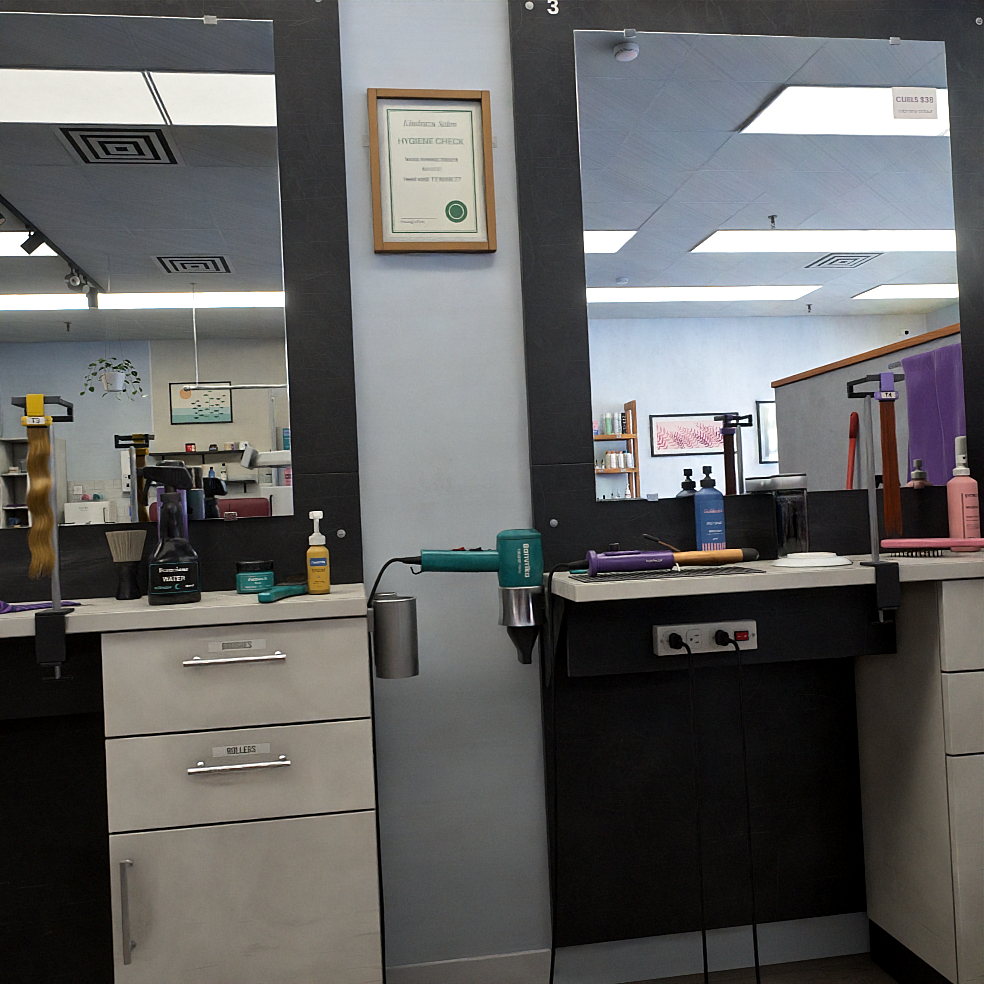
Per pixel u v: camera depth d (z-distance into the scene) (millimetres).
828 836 2025
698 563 1732
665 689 1979
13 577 1793
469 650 1947
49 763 1795
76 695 1643
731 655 1822
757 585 1664
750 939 2023
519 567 1790
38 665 1635
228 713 1532
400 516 1933
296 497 1875
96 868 1803
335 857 1552
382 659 1651
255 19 1885
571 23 1982
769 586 1668
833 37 2070
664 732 1976
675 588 1642
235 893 1527
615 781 1958
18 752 1787
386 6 1953
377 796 1782
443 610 1941
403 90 1930
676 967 1997
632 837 1961
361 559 1891
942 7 2111
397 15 1956
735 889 1991
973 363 2101
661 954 1993
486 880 1941
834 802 2028
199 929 1518
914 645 1816
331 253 1897
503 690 1956
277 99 1888
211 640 1531
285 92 1891
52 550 1462
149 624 1511
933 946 1797
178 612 1518
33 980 1782
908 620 1832
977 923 1719
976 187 2113
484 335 1967
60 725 1800
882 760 1945
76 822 1800
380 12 1951
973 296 2105
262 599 1536
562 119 1974
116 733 1506
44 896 1788
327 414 1888
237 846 1530
